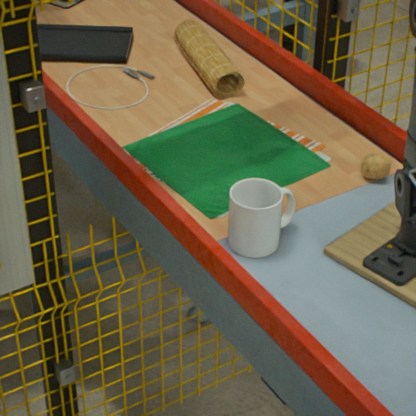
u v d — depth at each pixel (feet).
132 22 7.158
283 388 4.608
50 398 6.808
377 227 5.144
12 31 5.134
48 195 5.795
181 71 6.572
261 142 5.846
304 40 12.240
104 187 5.808
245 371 8.533
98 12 7.287
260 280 4.859
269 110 6.172
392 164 5.690
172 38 6.959
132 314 9.110
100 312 9.129
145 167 5.631
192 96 6.307
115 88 6.382
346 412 4.161
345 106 6.030
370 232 5.110
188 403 8.234
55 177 10.894
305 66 6.336
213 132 5.933
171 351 8.725
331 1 6.230
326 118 6.098
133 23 7.145
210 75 6.265
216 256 4.782
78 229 10.140
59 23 7.135
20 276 4.642
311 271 4.917
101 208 10.435
